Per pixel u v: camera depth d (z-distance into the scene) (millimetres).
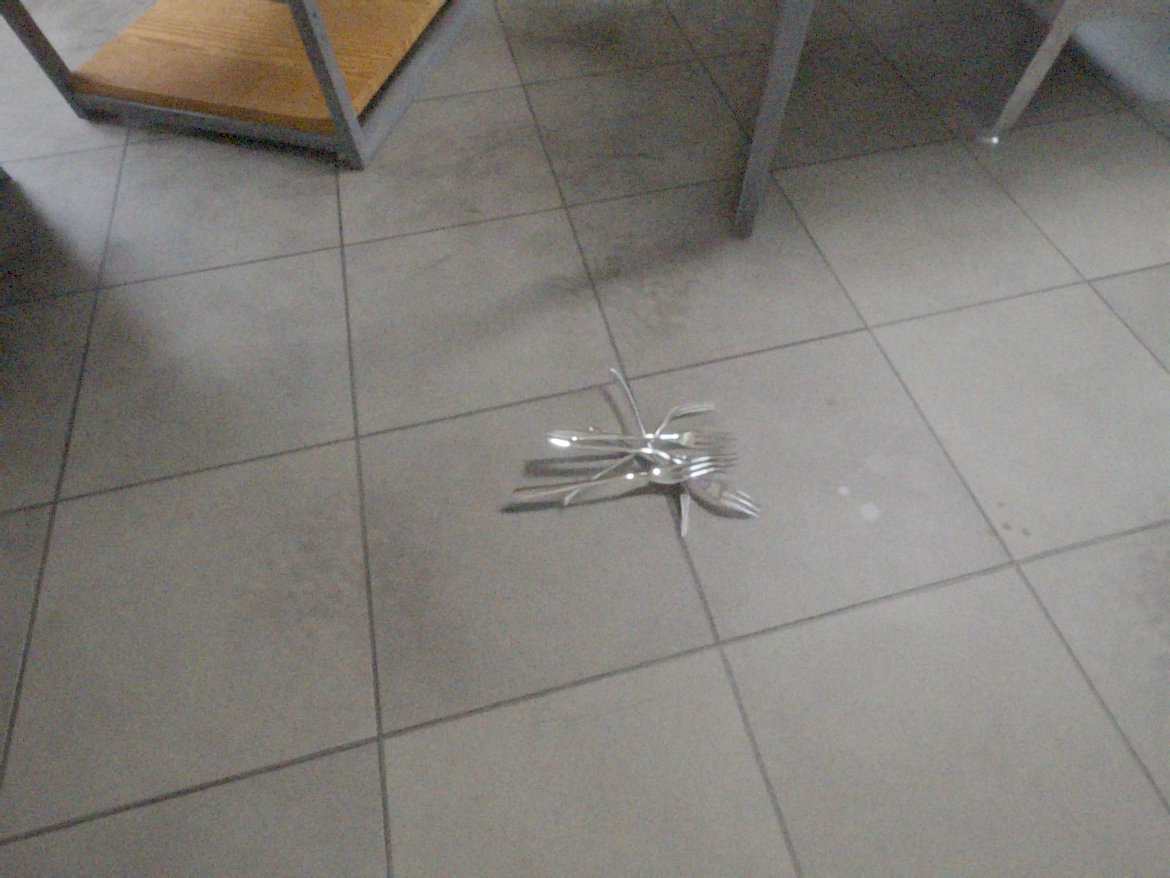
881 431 666
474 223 832
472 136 929
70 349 725
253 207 850
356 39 943
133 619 567
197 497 629
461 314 751
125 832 483
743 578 585
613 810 490
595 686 537
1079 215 838
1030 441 660
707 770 504
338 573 588
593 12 1111
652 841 480
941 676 540
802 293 767
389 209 847
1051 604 572
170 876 469
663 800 493
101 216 841
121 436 665
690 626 562
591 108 964
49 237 821
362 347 726
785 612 568
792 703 529
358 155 868
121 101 900
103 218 839
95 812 490
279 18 975
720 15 1104
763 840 480
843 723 521
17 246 812
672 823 485
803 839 480
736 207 847
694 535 607
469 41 1063
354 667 545
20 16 827
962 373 705
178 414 679
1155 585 580
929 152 907
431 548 600
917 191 863
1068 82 997
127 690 536
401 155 906
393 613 569
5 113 961
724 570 589
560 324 743
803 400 687
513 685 537
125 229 828
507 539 605
